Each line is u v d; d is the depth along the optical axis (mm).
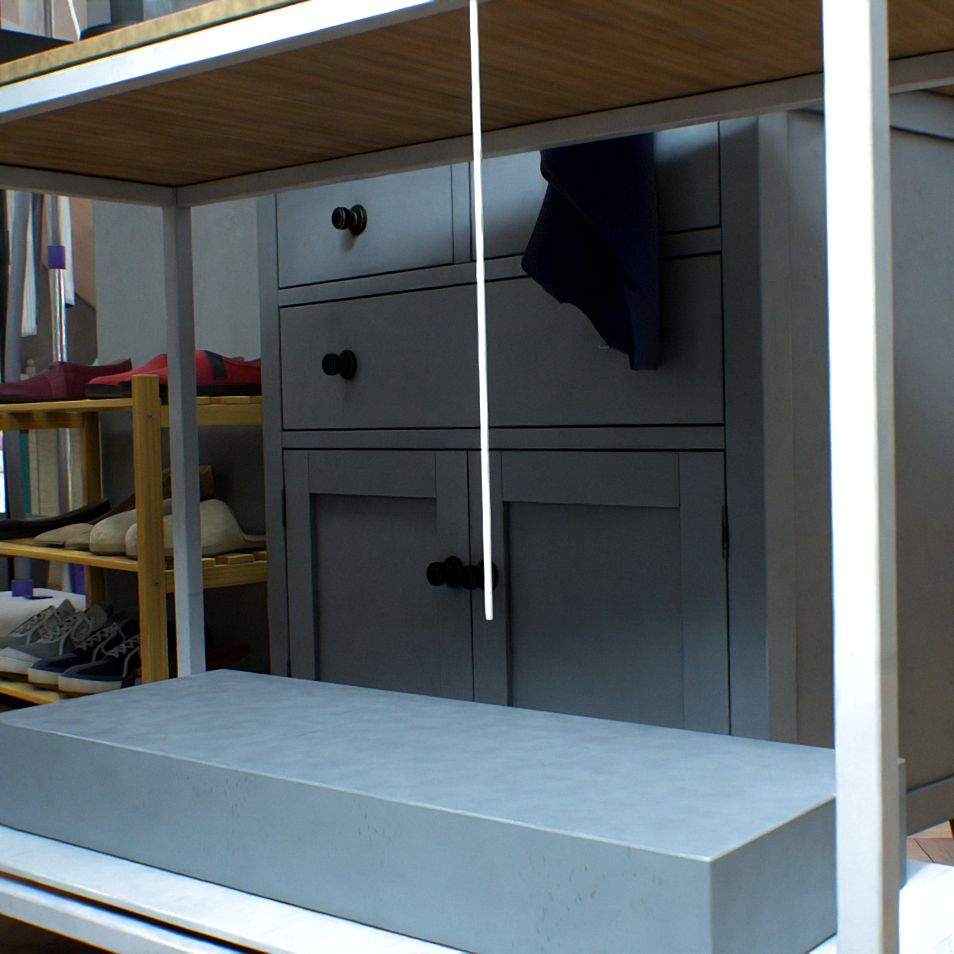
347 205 1775
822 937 1018
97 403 1997
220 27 1018
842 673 748
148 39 1064
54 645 2357
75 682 2148
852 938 751
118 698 1462
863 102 727
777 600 1341
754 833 944
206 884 1185
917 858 1684
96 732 1303
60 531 2245
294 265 1864
